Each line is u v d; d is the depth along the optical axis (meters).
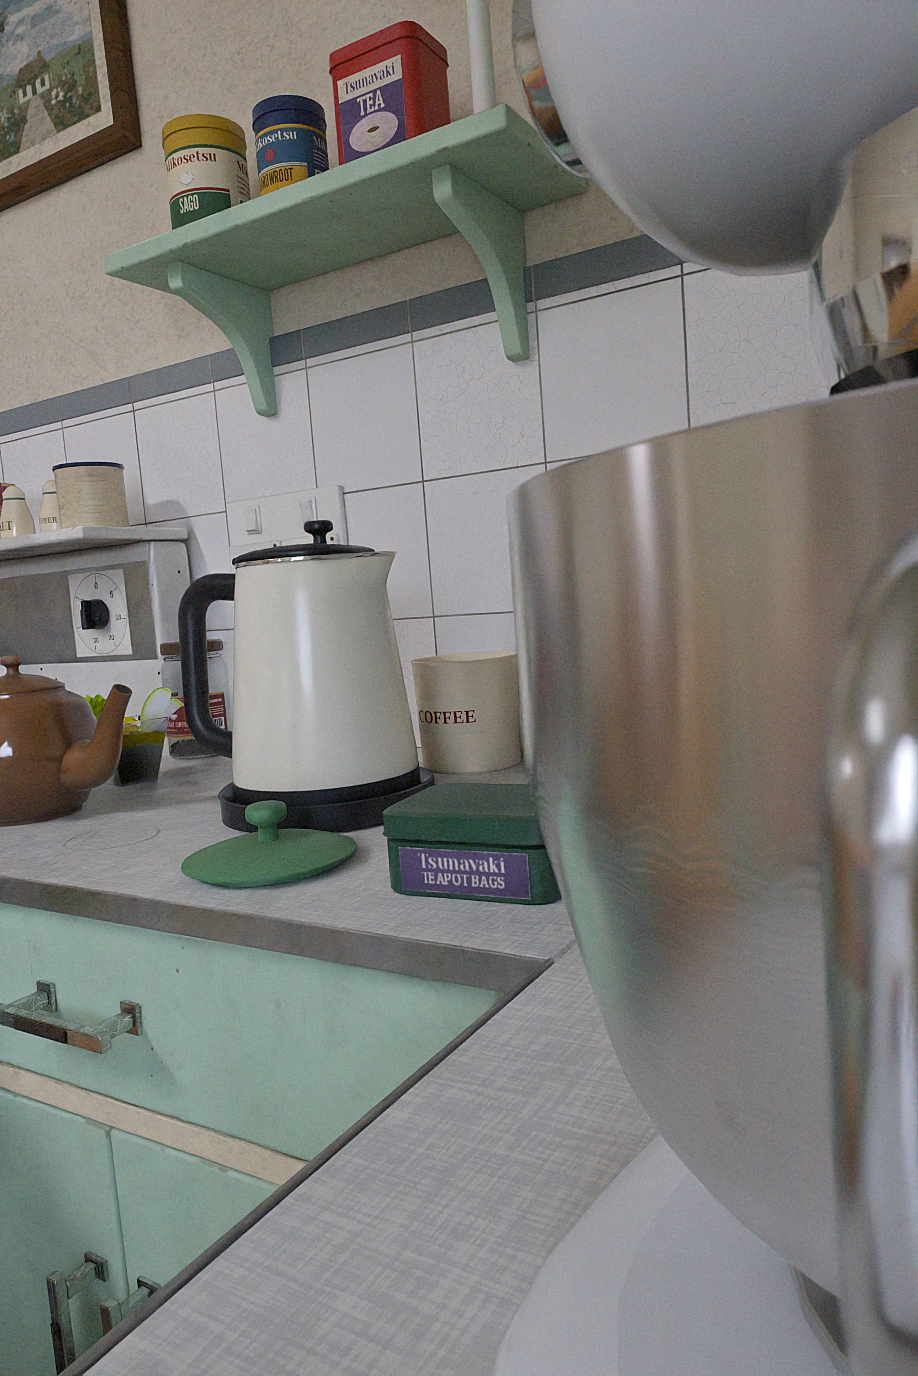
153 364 1.247
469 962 0.465
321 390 1.101
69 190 1.287
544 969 0.436
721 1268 0.190
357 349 1.068
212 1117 0.603
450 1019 0.494
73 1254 0.709
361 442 1.081
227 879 0.588
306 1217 0.272
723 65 0.148
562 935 0.475
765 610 0.099
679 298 0.876
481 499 1.010
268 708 0.732
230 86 1.123
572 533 0.126
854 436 0.090
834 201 0.151
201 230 0.954
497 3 0.938
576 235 0.927
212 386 1.188
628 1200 0.217
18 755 0.808
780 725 0.099
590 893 0.139
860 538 0.090
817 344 0.167
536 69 0.193
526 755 0.161
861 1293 0.064
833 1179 0.067
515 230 0.936
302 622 0.725
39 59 1.271
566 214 0.929
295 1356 0.222
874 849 0.059
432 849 0.543
